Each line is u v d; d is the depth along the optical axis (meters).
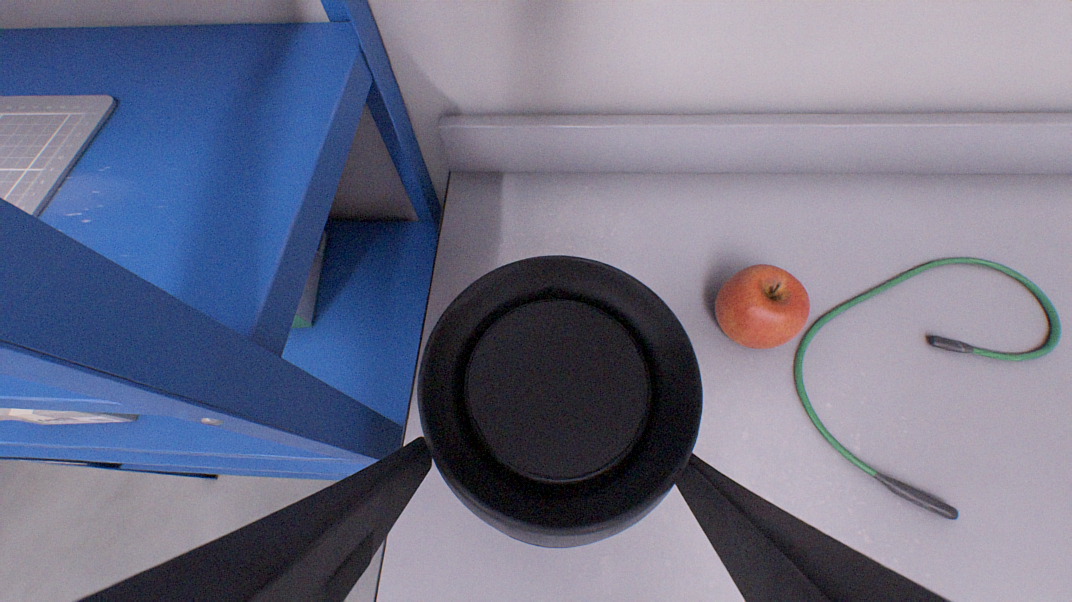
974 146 0.382
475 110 0.400
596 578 0.278
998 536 0.278
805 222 0.397
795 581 0.059
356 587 1.043
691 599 0.271
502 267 0.122
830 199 0.407
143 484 1.178
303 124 0.272
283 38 0.316
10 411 0.388
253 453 0.423
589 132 0.391
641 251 0.391
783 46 0.332
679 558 0.281
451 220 0.418
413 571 0.285
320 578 0.064
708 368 0.338
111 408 0.205
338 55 0.303
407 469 0.102
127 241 0.235
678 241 0.394
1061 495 0.287
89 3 0.330
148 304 0.149
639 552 0.284
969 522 0.282
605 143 0.401
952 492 0.291
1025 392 0.318
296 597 0.058
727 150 0.401
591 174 0.437
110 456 0.675
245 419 0.198
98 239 0.237
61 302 0.123
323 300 0.499
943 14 0.305
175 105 0.287
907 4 0.301
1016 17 0.305
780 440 0.311
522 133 0.396
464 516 0.299
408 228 0.541
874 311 0.353
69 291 0.125
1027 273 0.362
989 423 0.310
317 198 0.258
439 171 0.476
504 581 0.280
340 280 0.511
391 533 0.296
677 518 0.292
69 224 0.243
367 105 0.392
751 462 0.305
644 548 0.285
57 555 1.108
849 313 0.354
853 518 0.287
